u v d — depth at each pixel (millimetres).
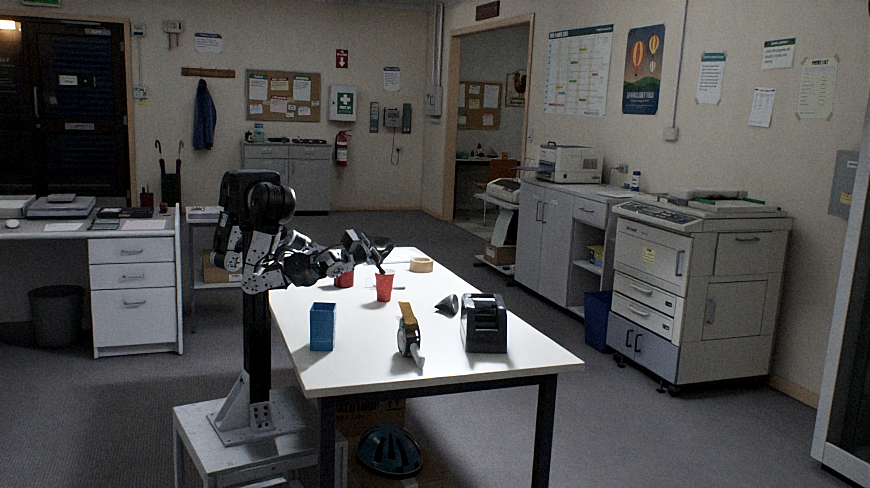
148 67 8028
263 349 2080
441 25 8473
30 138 7779
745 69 3983
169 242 3793
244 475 1906
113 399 3334
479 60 9343
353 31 8717
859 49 3312
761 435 3256
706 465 2957
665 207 3694
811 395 3603
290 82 8575
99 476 2672
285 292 2589
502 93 9528
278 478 2456
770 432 3290
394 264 3100
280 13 8388
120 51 7933
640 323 3810
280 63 8503
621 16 5084
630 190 4884
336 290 2646
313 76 8652
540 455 2100
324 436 1852
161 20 7976
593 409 3456
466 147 9530
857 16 3317
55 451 2840
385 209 9307
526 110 6487
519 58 9528
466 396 3543
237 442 1997
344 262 1931
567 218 4826
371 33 8796
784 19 3717
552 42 6026
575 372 3926
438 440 3072
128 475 2688
